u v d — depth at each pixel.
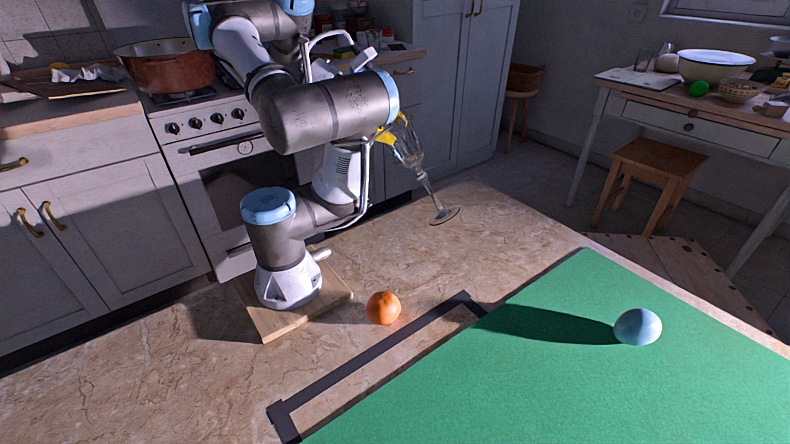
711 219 2.110
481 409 0.544
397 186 2.098
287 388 0.579
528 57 2.779
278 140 0.425
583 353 0.615
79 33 1.456
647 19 2.098
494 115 2.514
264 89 0.434
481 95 2.342
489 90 2.363
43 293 1.311
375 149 1.872
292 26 0.555
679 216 2.139
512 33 2.226
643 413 0.535
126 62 1.182
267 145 1.501
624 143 2.447
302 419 0.541
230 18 0.482
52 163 1.143
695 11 1.972
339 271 0.787
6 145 1.062
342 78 0.460
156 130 1.250
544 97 2.793
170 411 0.554
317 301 0.699
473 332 0.652
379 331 0.662
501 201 0.990
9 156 1.077
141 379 0.596
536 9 2.595
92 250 1.336
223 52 0.498
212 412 0.551
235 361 0.619
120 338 0.660
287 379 0.591
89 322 1.516
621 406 0.544
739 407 0.539
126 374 0.604
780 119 1.346
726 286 1.453
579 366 0.596
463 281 0.757
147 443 0.518
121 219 1.343
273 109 0.409
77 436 0.527
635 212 2.178
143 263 1.468
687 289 1.444
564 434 0.514
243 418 0.543
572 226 2.082
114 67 1.389
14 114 1.103
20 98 1.154
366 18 1.822
